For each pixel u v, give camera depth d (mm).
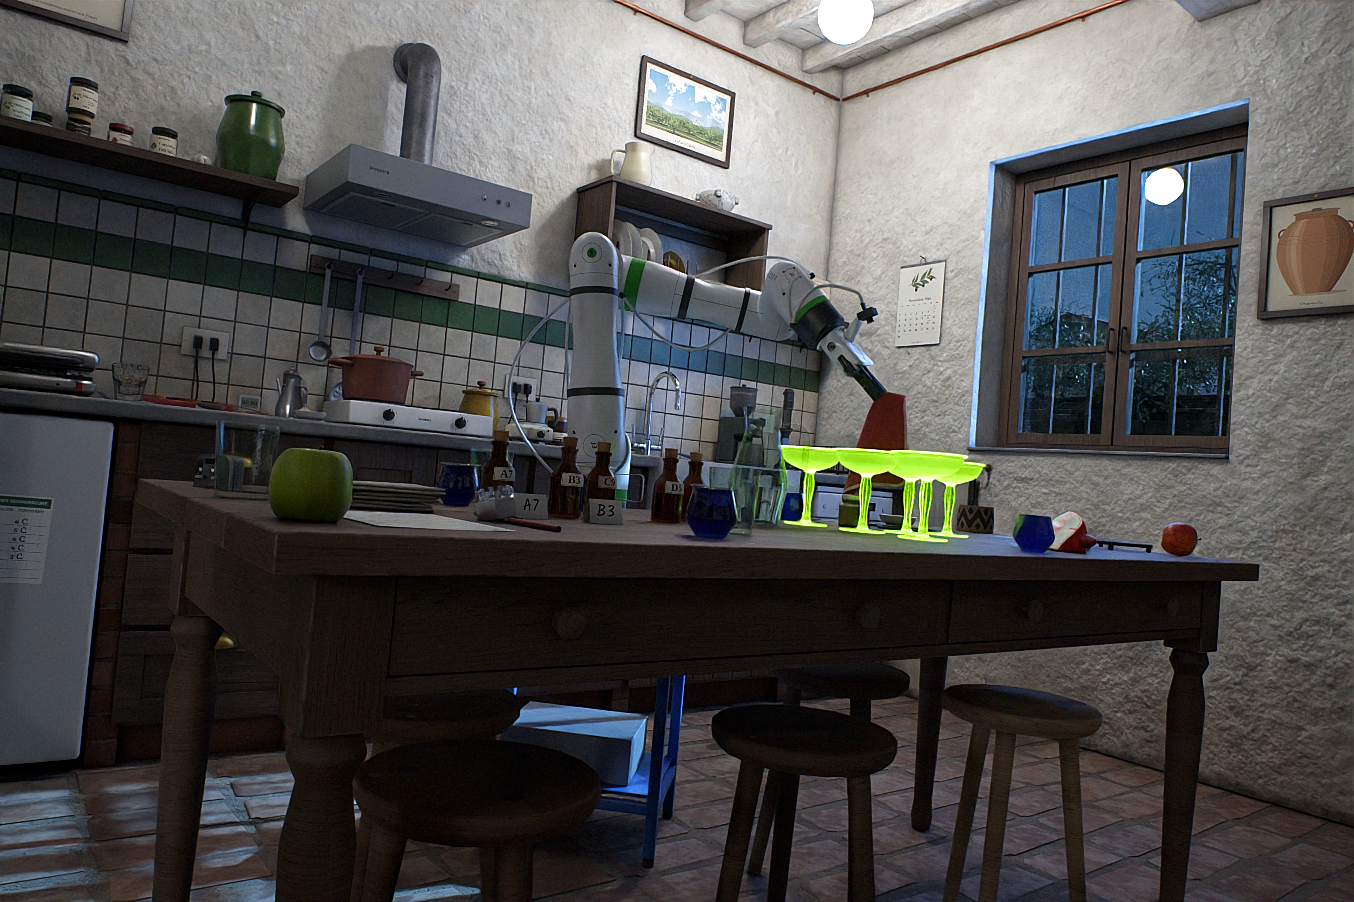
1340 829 2634
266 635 956
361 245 3207
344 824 849
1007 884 2062
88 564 2210
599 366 1983
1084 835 2426
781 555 1087
